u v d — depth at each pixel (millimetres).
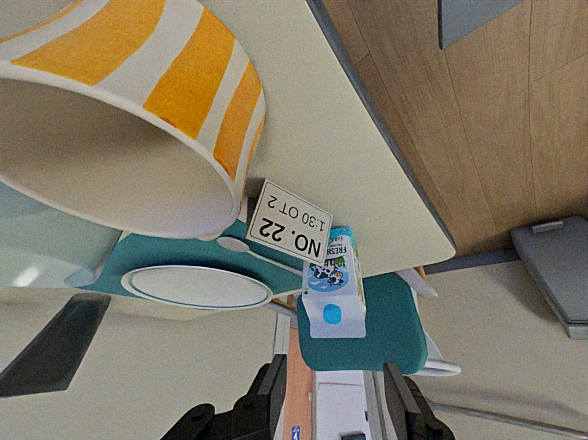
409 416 101
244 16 123
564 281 1347
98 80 68
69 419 571
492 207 1423
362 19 722
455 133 1020
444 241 299
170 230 131
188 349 768
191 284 441
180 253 347
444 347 1763
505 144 1067
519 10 725
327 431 4514
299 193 231
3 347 543
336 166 200
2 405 526
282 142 182
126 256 357
